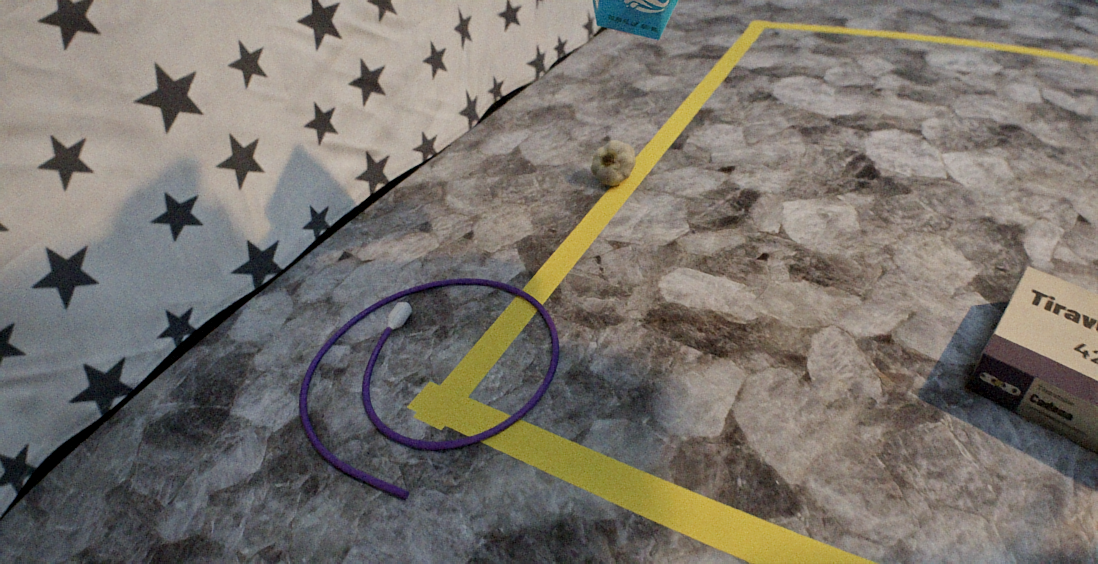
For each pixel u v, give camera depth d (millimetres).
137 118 428
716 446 361
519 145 720
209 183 492
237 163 510
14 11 332
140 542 357
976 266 448
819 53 826
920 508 309
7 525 374
